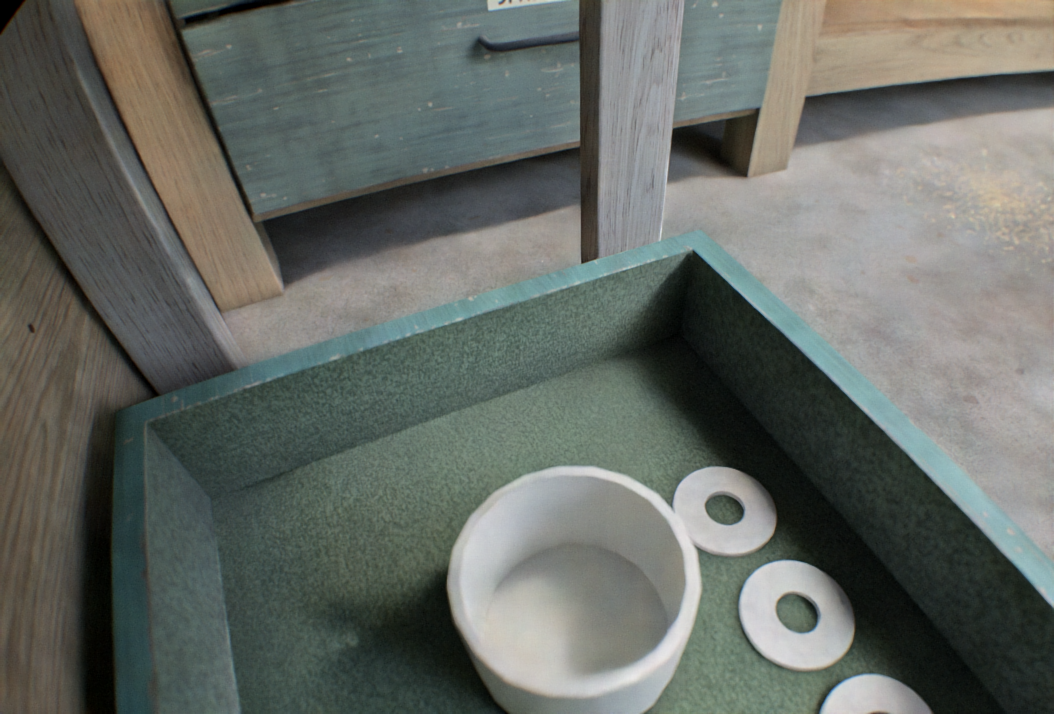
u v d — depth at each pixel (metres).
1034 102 1.184
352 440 0.402
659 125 0.454
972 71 0.954
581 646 0.317
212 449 0.353
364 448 0.406
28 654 0.218
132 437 0.310
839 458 0.353
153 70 0.500
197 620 0.290
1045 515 0.517
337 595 0.337
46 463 0.281
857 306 0.709
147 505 0.283
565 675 0.307
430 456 0.402
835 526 0.365
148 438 0.313
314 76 0.562
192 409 0.327
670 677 0.305
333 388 0.363
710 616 0.329
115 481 0.291
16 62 0.250
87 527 0.301
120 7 0.449
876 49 0.846
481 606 0.316
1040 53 0.984
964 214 0.854
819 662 0.307
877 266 0.762
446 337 0.375
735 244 0.792
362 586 0.341
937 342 0.668
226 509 0.374
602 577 0.342
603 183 0.472
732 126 0.896
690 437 0.411
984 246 0.799
